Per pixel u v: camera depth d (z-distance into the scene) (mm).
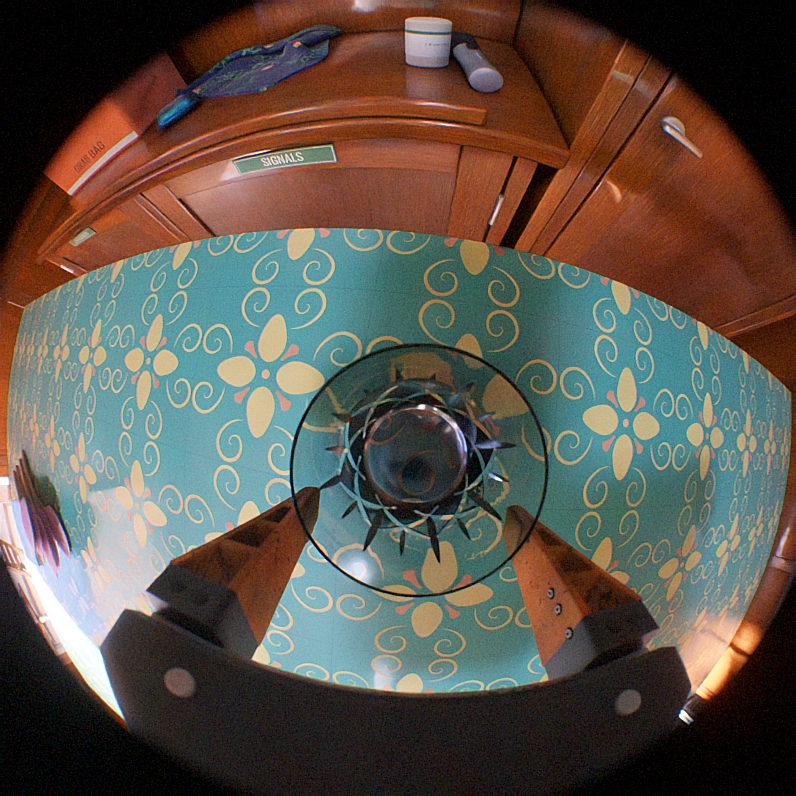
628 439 170
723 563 152
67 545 156
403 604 163
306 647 160
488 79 139
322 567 166
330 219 335
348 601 164
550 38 88
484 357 176
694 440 168
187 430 175
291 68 170
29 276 235
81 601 156
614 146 132
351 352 177
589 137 136
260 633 56
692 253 209
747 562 147
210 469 172
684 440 168
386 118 156
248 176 232
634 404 172
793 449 216
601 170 167
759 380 170
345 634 161
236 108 167
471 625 161
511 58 176
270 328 180
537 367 175
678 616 150
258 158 205
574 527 166
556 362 175
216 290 184
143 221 263
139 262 190
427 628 161
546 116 157
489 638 159
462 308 179
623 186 173
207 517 170
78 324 189
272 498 170
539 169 232
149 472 173
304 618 163
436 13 139
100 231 239
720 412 169
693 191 124
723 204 106
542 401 173
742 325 264
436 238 184
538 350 176
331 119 157
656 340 176
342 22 161
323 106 139
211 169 206
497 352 176
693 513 162
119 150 172
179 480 172
